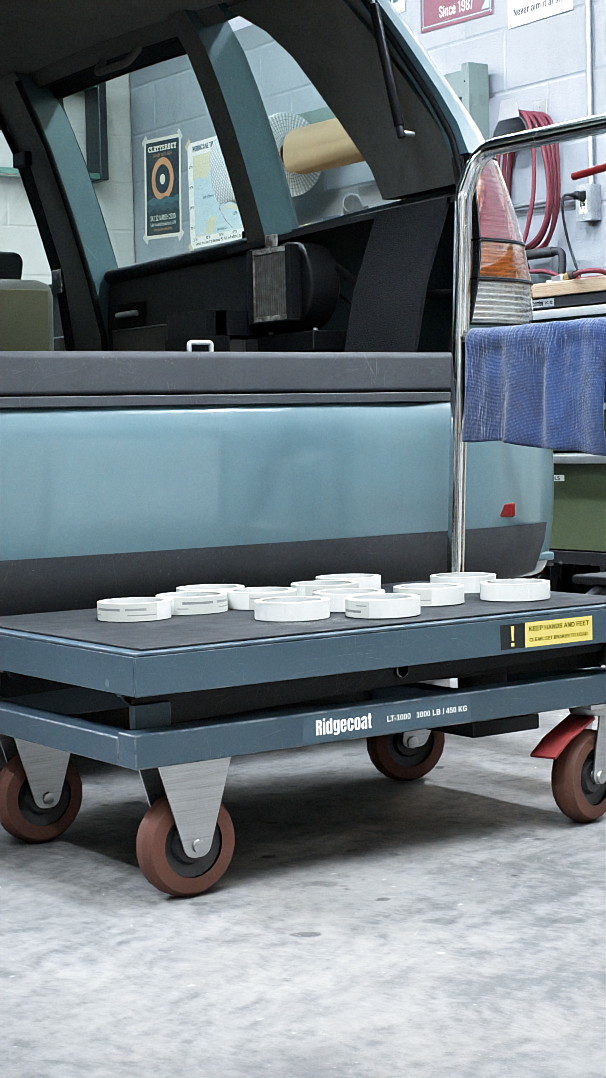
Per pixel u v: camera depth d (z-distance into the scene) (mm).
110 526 2726
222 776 2184
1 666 2355
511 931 2000
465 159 3328
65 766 2493
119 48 4160
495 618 2374
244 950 1954
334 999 1778
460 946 1948
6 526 2635
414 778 2860
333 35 3611
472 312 3253
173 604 2463
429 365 3131
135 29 4059
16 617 2492
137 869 2330
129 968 1899
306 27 3663
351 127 3685
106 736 2148
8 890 2239
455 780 2863
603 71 5690
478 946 1946
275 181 4001
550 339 2725
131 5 3856
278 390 2960
